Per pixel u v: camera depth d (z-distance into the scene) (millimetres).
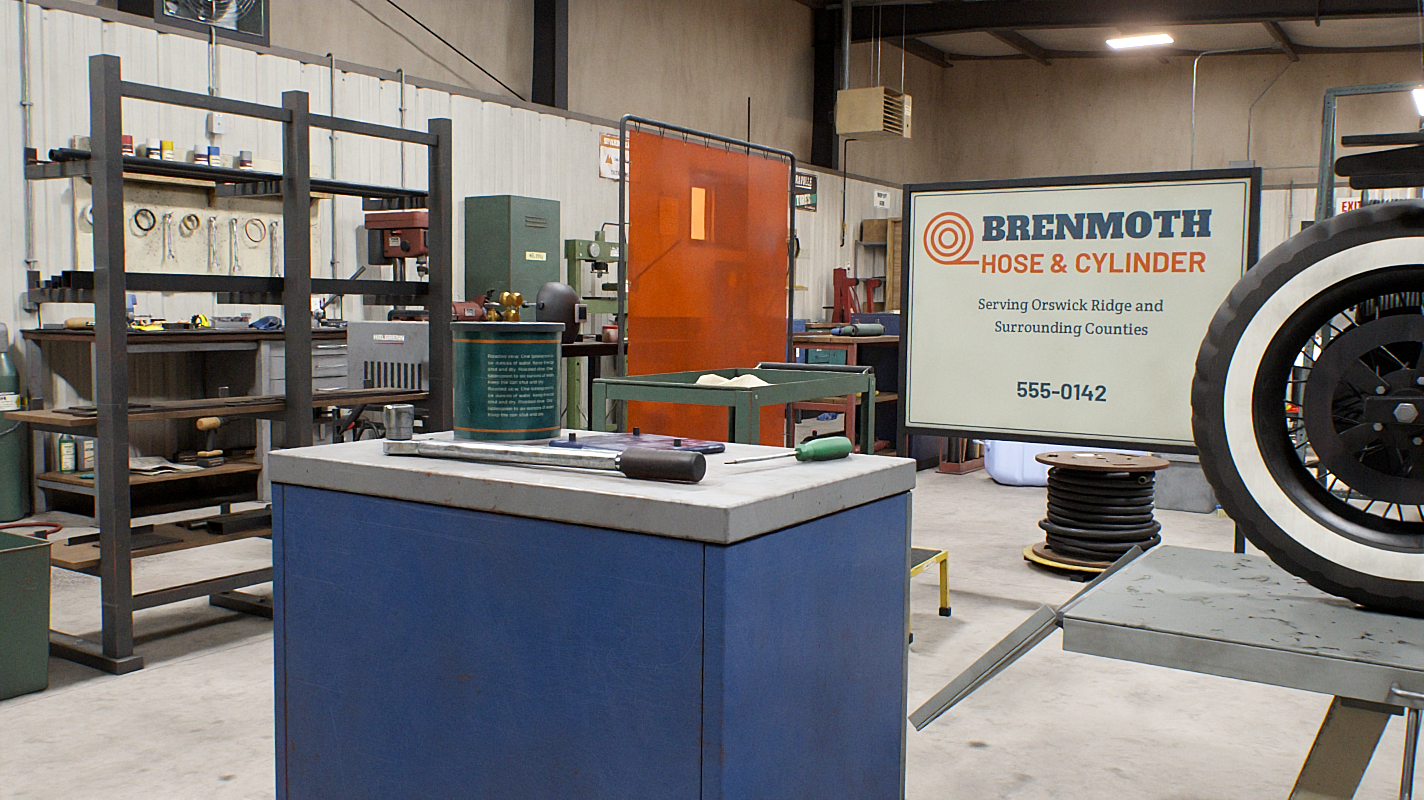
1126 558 2435
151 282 3537
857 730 1475
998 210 4437
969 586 4608
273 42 7337
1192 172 4055
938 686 3384
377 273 7692
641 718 1263
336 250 7381
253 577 3797
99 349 3374
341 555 1506
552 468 1441
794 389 3058
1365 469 1876
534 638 1338
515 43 9103
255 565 4815
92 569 3465
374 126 4114
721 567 1198
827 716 1404
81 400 6115
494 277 8194
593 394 3098
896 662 1565
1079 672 3531
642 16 10424
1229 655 1744
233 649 3655
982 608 4272
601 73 10002
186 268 6531
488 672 1379
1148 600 1966
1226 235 4018
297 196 3843
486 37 8839
